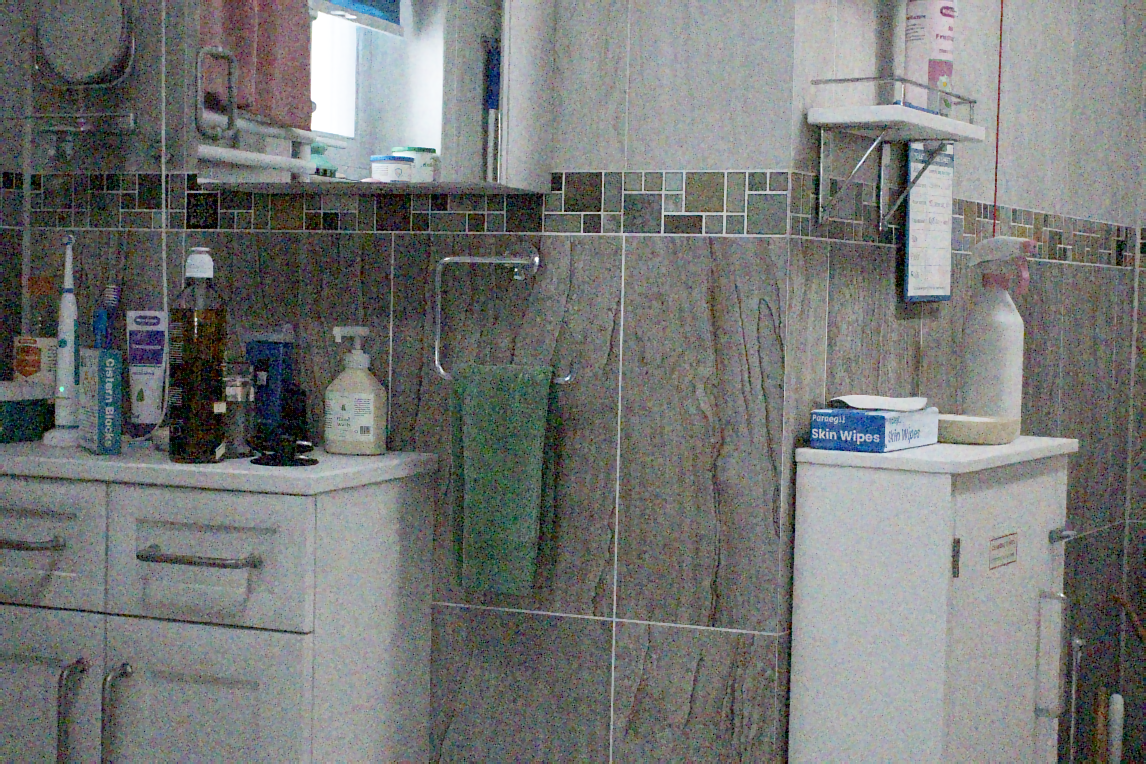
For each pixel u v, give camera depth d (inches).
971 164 99.52
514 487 83.43
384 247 88.01
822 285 83.82
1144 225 127.64
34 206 95.40
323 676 77.77
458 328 86.71
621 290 83.66
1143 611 128.56
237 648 77.43
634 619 83.97
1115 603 127.61
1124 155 124.48
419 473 85.36
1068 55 113.11
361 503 80.43
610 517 84.22
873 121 79.61
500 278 85.83
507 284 85.71
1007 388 90.32
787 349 80.98
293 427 86.95
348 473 78.68
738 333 81.68
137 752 79.47
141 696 79.29
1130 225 126.55
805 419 82.90
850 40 85.22
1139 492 128.38
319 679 77.44
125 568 79.37
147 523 79.20
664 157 82.66
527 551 82.84
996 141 95.92
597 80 83.72
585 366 84.42
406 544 84.84
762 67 80.85
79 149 94.26
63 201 94.74
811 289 82.83
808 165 81.96
